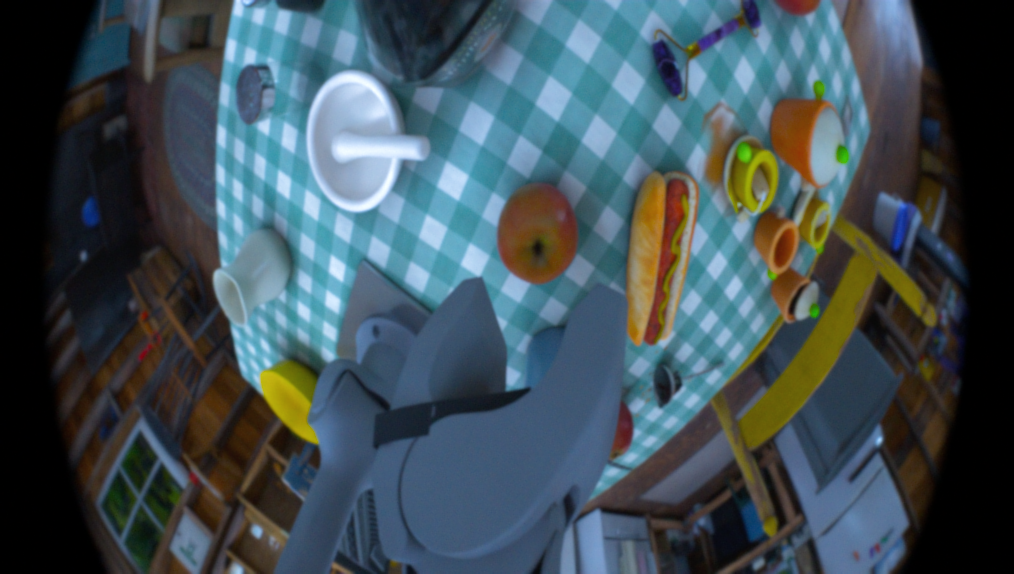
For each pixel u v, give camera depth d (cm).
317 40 18.8
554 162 23.5
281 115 21.8
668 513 238.9
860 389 44.3
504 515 6.8
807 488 114.2
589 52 19.3
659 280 23.2
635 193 24.1
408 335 30.5
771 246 20.6
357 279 29.0
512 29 19.0
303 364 37.2
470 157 23.8
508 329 31.6
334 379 21.8
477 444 8.6
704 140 21.0
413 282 29.7
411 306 30.0
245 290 21.7
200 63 69.4
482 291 16.2
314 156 19.6
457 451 8.6
